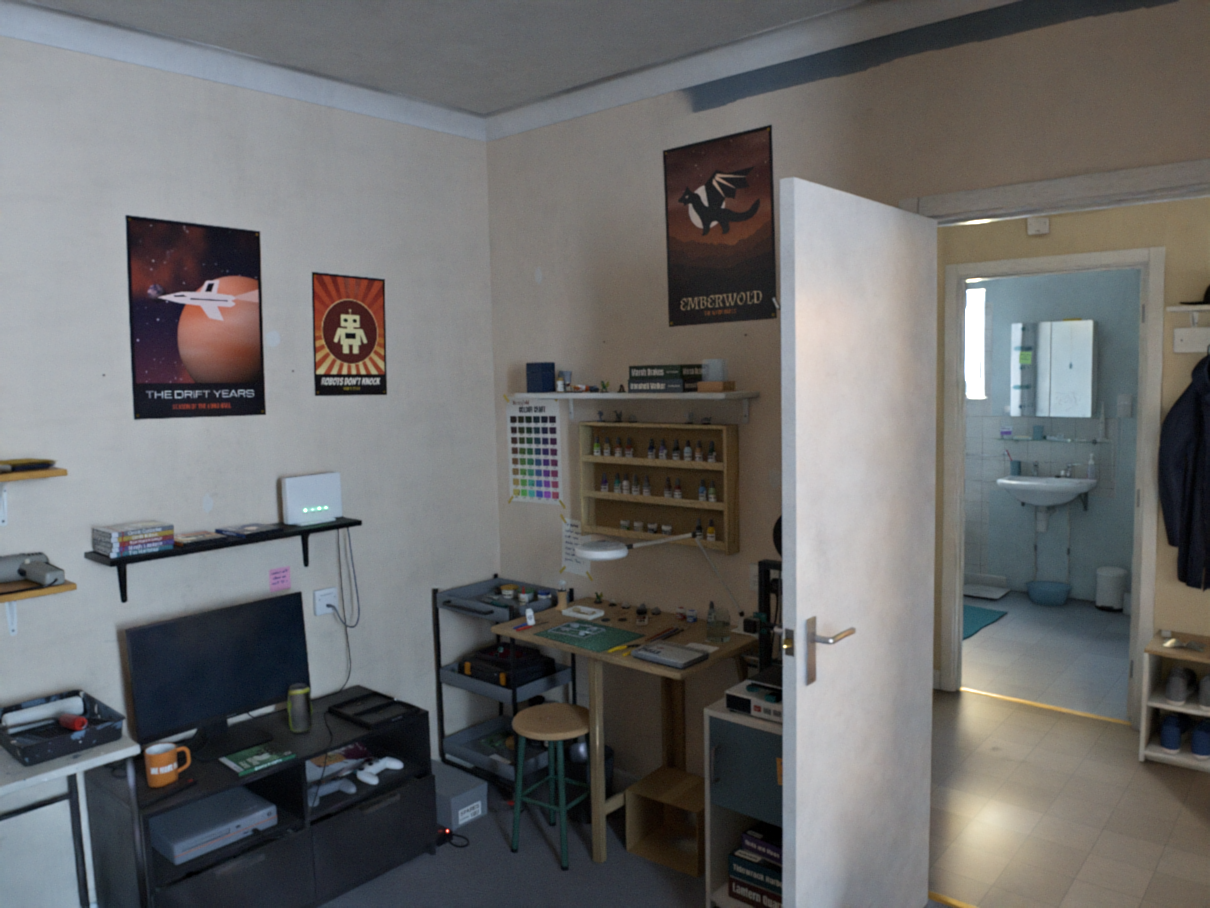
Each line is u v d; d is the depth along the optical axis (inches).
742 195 112.19
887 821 93.12
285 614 110.31
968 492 252.35
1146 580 148.01
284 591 118.44
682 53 112.32
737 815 107.62
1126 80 83.75
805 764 78.62
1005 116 91.19
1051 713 159.25
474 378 141.84
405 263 130.95
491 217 142.20
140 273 102.81
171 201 105.14
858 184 102.19
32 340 94.66
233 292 111.41
